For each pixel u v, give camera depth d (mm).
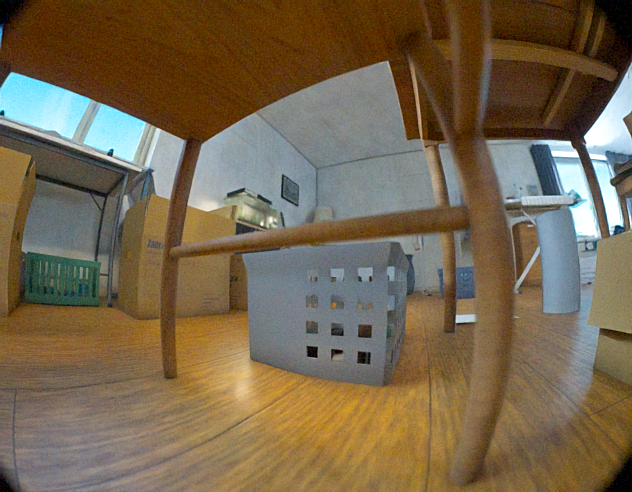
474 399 96
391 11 109
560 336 286
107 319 562
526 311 655
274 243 189
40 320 314
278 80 206
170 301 285
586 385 97
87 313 571
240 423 191
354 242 4052
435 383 269
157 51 132
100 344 329
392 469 117
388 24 125
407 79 483
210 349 457
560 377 150
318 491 100
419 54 128
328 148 3851
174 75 173
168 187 1709
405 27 124
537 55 195
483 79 64
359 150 3871
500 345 91
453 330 560
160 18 95
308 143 3700
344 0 105
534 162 2526
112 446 94
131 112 210
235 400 243
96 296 746
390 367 298
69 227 939
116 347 342
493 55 269
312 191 4384
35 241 699
